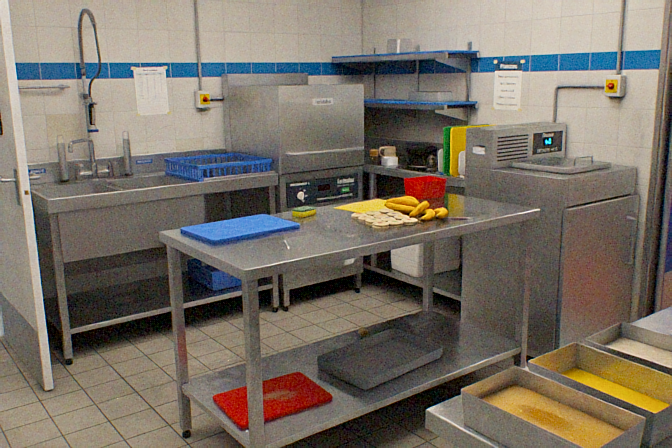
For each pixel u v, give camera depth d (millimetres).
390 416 2978
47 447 2772
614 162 3635
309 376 2821
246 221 2737
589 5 3621
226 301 4550
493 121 4267
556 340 3318
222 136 4615
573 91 3774
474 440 1116
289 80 4759
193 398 2668
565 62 3789
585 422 1081
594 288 3416
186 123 4442
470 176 3622
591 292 3406
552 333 3332
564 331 3317
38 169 3922
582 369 1321
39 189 3796
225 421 2462
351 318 4191
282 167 4092
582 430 1057
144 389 3277
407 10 4747
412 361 2843
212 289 4122
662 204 3525
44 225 3606
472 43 4313
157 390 3264
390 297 4576
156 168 4354
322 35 4967
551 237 3254
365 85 5240
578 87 3745
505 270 3518
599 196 3356
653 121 3428
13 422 2980
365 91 5251
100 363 3586
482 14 4215
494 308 3619
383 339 3171
